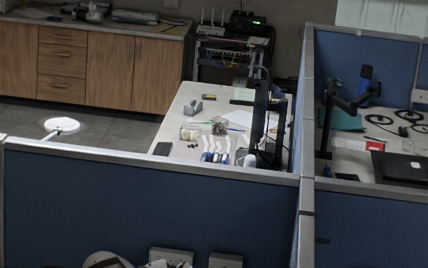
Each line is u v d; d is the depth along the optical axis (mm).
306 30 5101
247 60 7155
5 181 3106
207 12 7049
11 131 6381
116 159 3030
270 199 3027
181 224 3093
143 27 6678
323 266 3096
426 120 5218
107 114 6880
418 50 5275
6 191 3119
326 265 3094
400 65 5313
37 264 3211
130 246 3144
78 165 3054
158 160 3021
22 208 3136
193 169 3014
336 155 4517
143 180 3049
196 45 6569
